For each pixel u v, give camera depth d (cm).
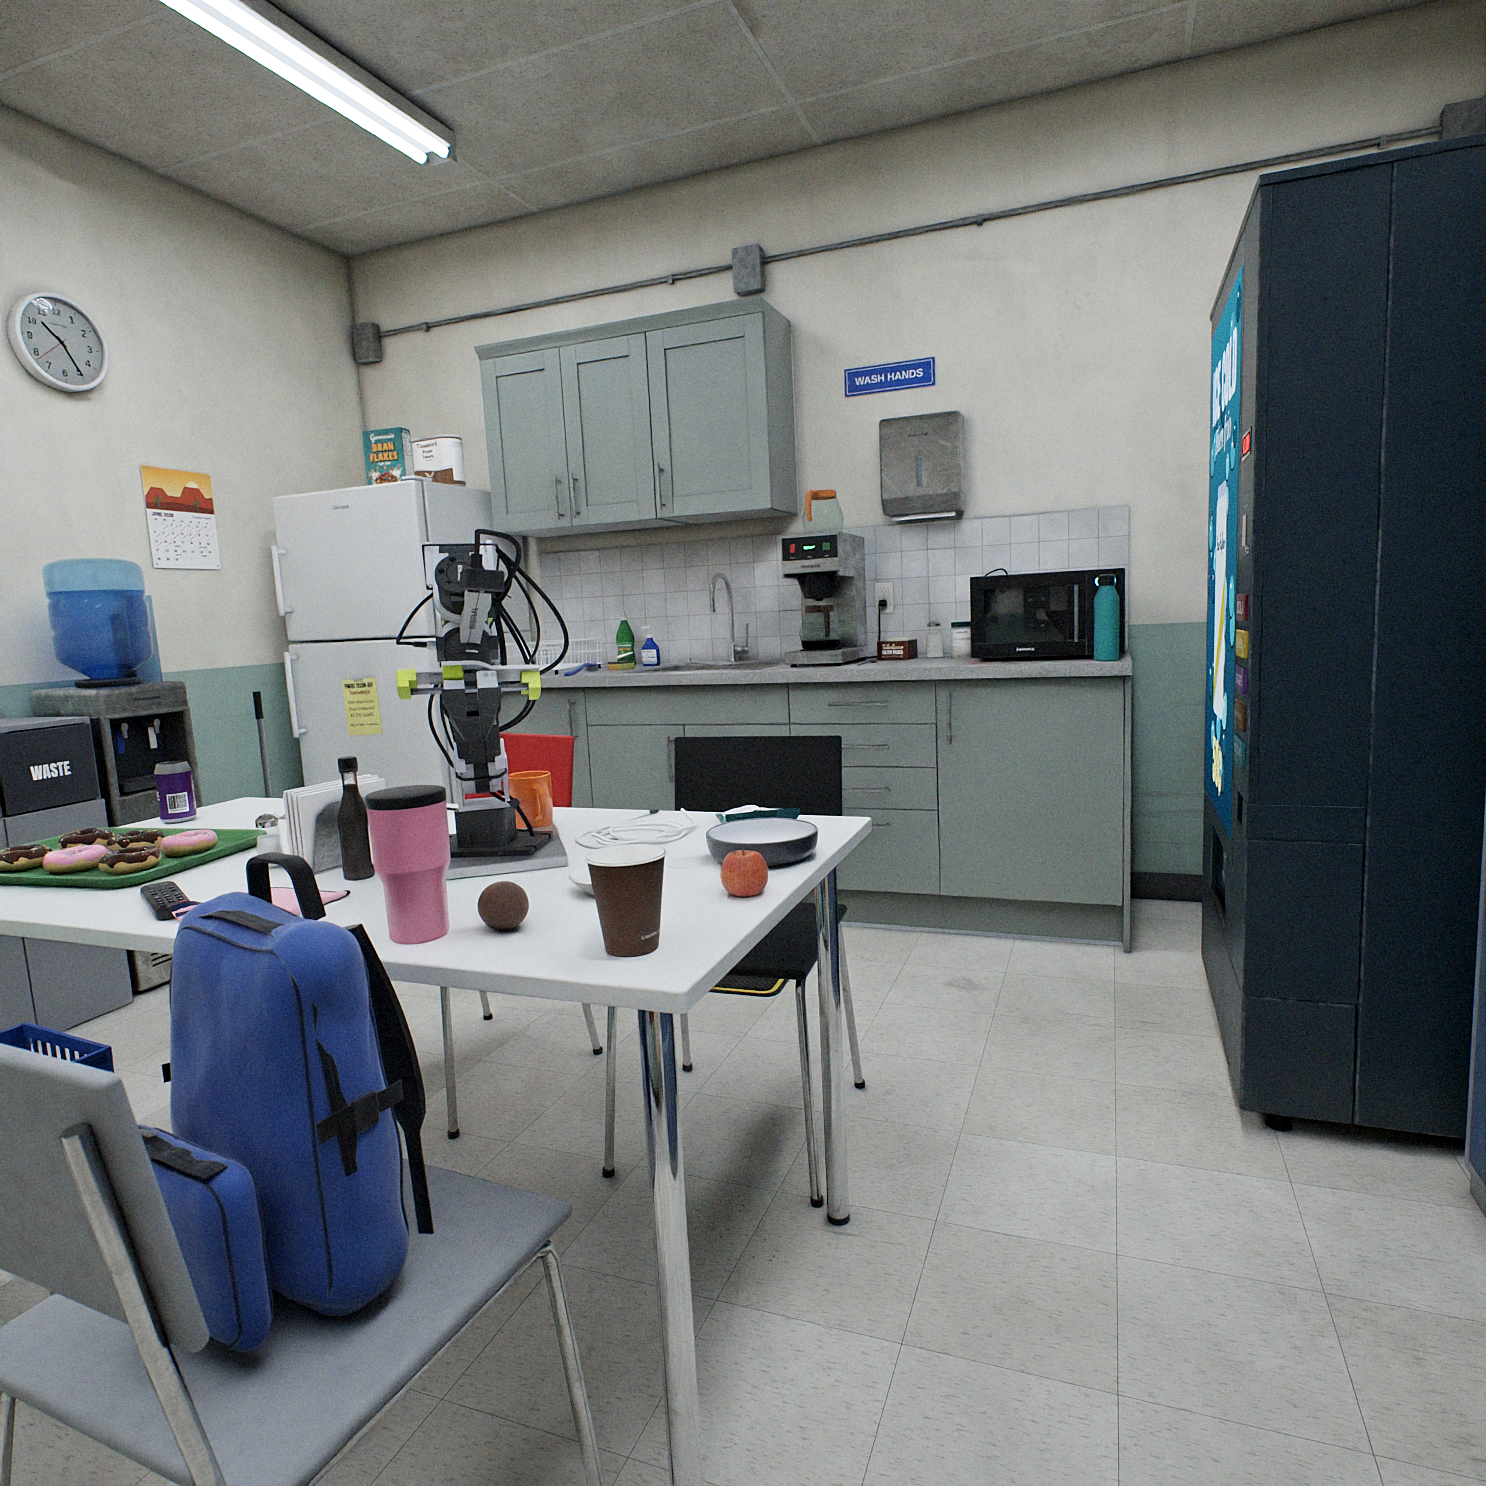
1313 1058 186.7
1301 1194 173.7
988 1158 189.8
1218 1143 191.0
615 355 354.1
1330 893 181.4
